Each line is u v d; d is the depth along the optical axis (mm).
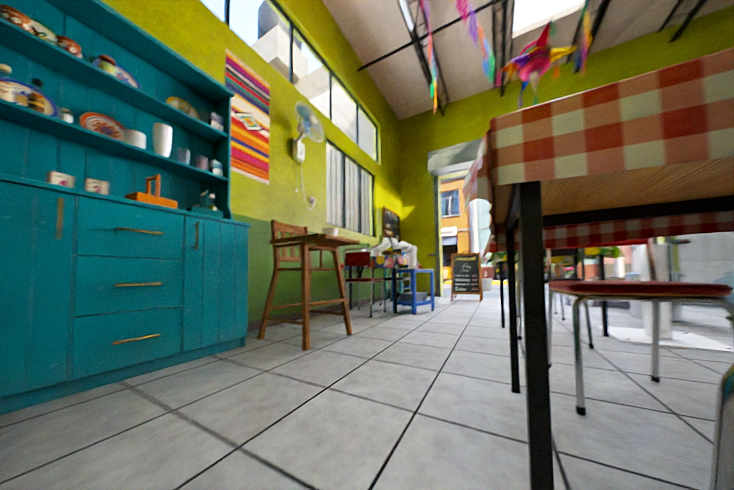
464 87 4753
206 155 1840
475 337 1817
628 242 1053
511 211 708
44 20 1189
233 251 1589
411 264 3131
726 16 3363
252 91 2228
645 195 711
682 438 691
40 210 920
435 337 1831
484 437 705
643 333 1828
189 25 1780
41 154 1168
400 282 4512
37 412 866
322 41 3194
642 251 1777
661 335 1688
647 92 294
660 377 1091
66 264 971
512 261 984
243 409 869
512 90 4610
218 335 1489
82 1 1198
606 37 3777
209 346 1469
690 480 552
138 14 1523
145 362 1202
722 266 3306
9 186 863
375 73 4398
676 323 2221
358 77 4034
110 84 1311
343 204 3628
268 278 2323
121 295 1110
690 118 276
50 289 935
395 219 5253
